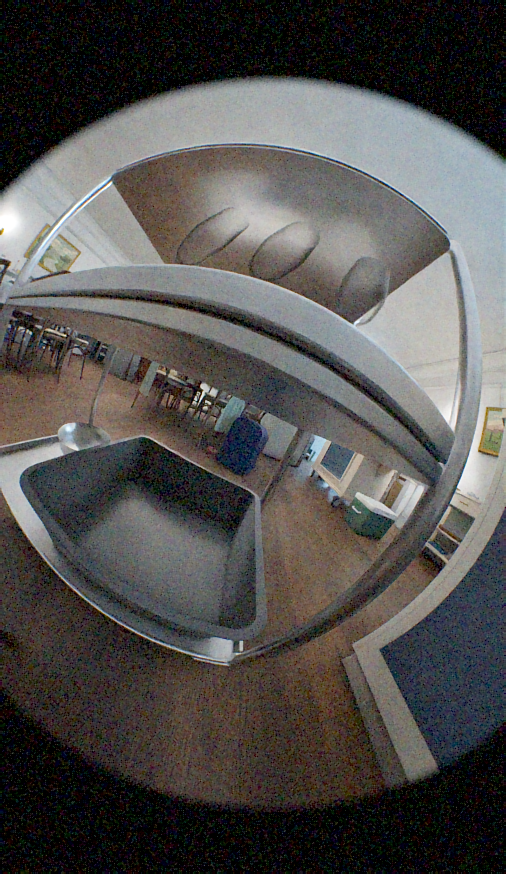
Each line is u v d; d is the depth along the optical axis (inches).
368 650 6.69
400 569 2.87
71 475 6.58
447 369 75.32
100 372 83.10
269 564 24.95
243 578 8.99
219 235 7.28
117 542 8.23
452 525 47.39
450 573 6.13
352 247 5.66
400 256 4.24
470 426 2.39
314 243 6.66
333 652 9.37
